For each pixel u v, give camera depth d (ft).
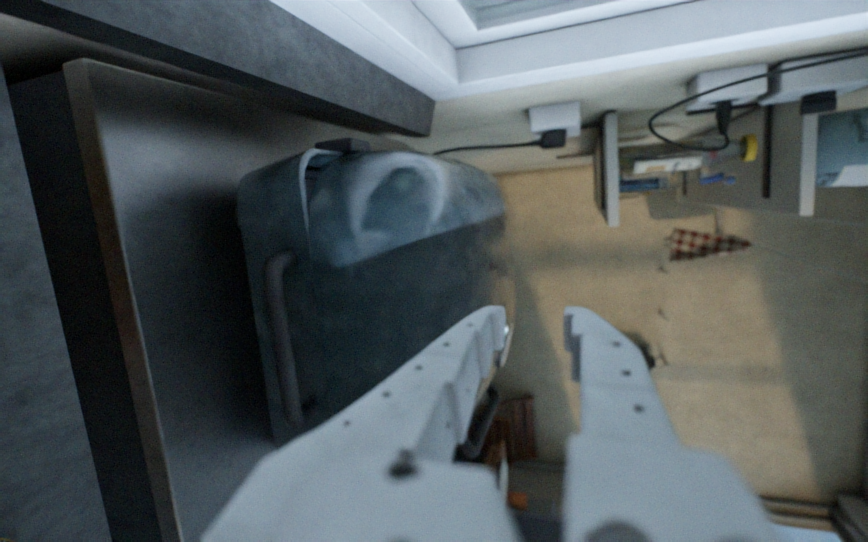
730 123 3.691
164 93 1.215
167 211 1.213
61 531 0.751
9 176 0.698
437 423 0.263
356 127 2.614
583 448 0.175
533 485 8.697
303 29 1.129
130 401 1.234
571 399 8.906
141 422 1.186
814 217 7.096
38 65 1.256
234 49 0.946
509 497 6.574
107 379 1.249
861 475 7.545
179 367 1.233
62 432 0.757
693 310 7.903
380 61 1.483
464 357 0.307
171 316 1.214
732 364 7.862
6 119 0.697
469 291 1.408
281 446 1.416
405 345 1.218
